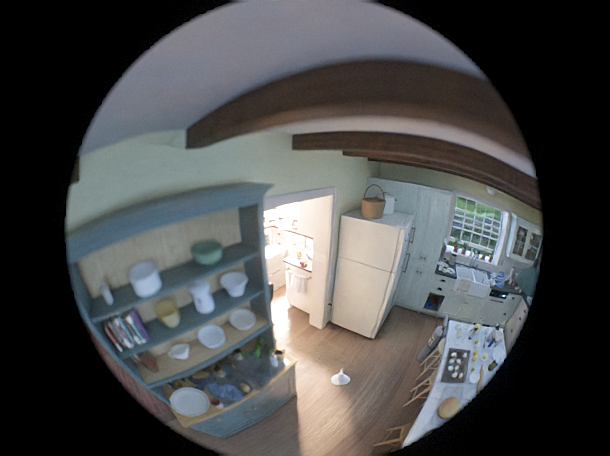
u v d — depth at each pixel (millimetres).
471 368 669
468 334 1126
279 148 1356
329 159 1912
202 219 984
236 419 846
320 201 2175
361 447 632
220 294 1110
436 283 2514
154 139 640
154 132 623
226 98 486
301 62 291
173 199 655
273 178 1385
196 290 873
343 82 284
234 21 98
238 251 1103
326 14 101
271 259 3414
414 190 2408
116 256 555
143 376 468
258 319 1313
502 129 109
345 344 2394
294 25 138
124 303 481
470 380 527
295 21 125
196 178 922
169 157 753
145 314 709
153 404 670
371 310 2323
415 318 2713
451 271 2390
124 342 428
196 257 864
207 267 905
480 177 1155
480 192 2099
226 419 754
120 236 444
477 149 625
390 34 120
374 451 522
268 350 1355
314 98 333
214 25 92
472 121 162
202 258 862
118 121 253
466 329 1195
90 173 325
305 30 156
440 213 2300
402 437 430
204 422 554
